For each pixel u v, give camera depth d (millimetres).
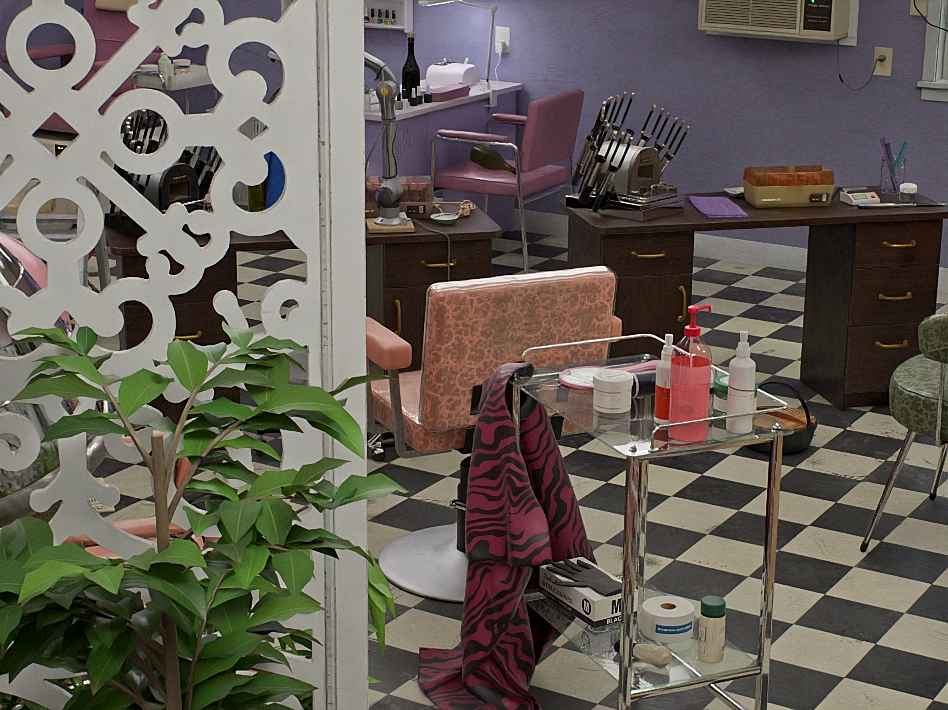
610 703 4746
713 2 8711
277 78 10355
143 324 6264
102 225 2169
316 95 2186
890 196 7041
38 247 2158
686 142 9171
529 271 8950
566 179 9566
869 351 6922
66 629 1975
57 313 2185
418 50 9840
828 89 8733
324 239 2229
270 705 2220
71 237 7267
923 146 8564
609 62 9283
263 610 2224
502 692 4610
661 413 4150
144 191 6198
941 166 8543
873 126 8663
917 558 5660
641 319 6668
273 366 2084
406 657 4984
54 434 1976
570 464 6413
